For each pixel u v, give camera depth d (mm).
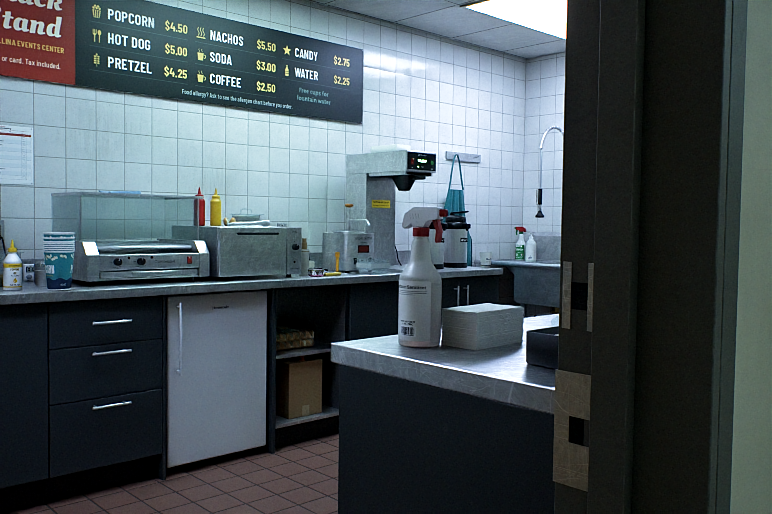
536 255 6177
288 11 4604
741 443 731
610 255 717
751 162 720
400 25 5247
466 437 1263
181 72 4109
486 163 5975
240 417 3700
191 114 4184
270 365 3809
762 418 767
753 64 713
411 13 4955
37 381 3011
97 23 3782
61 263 3091
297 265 3952
